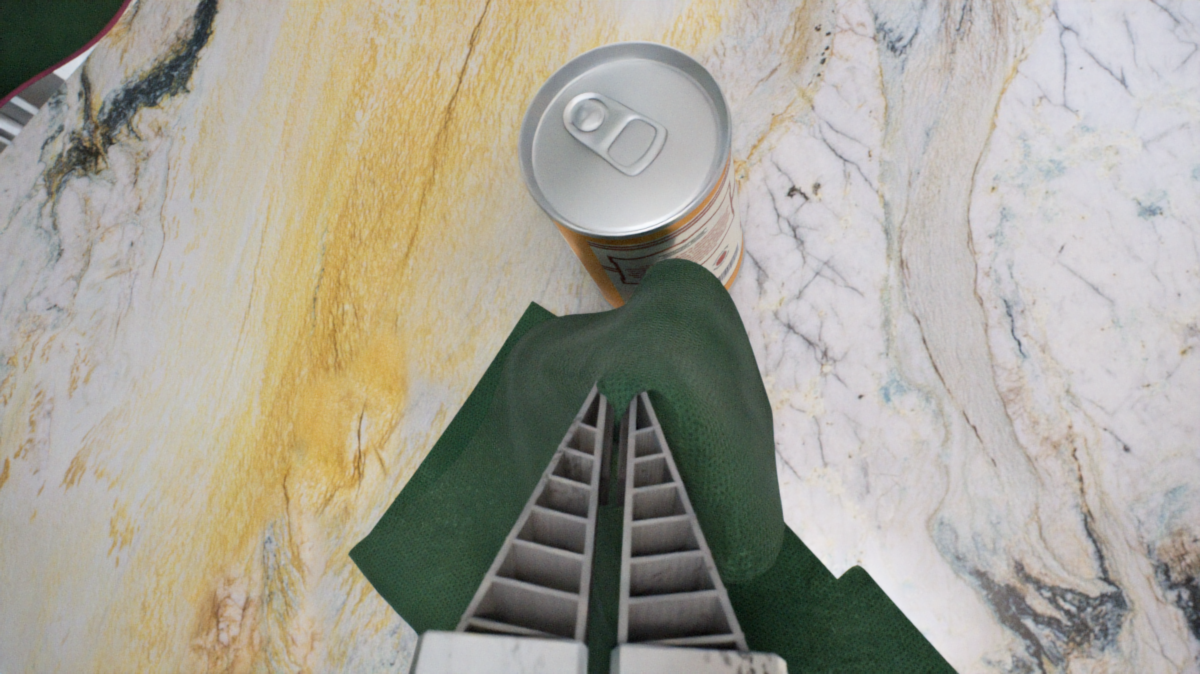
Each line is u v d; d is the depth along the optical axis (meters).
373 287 0.402
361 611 0.359
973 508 0.319
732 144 0.383
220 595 0.375
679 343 0.229
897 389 0.338
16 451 0.419
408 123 0.424
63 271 0.445
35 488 0.411
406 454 0.375
